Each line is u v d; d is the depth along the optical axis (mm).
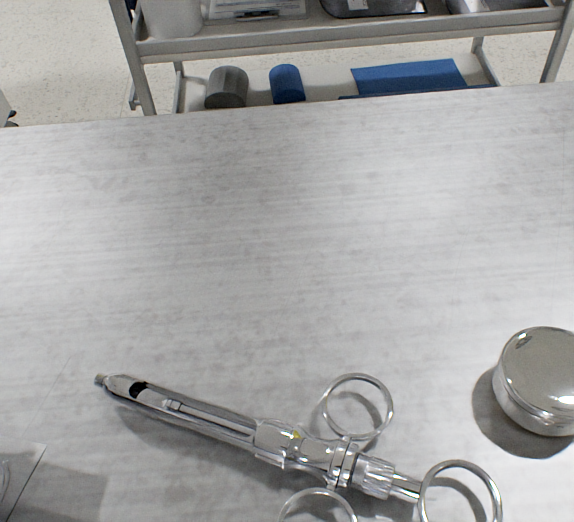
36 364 237
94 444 214
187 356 236
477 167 300
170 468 206
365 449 207
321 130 327
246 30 1189
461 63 1651
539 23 1147
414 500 185
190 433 214
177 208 292
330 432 212
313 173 304
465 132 319
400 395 220
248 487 200
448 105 335
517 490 195
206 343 239
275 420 205
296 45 1148
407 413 215
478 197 286
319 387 224
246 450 209
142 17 1228
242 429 202
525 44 2004
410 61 1671
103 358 237
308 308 248
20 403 226
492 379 222
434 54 1994
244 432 202
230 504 197
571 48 1973
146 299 256
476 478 198
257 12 1228
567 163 298
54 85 1996
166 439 213
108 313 252
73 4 2381
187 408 208
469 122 324
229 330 243
